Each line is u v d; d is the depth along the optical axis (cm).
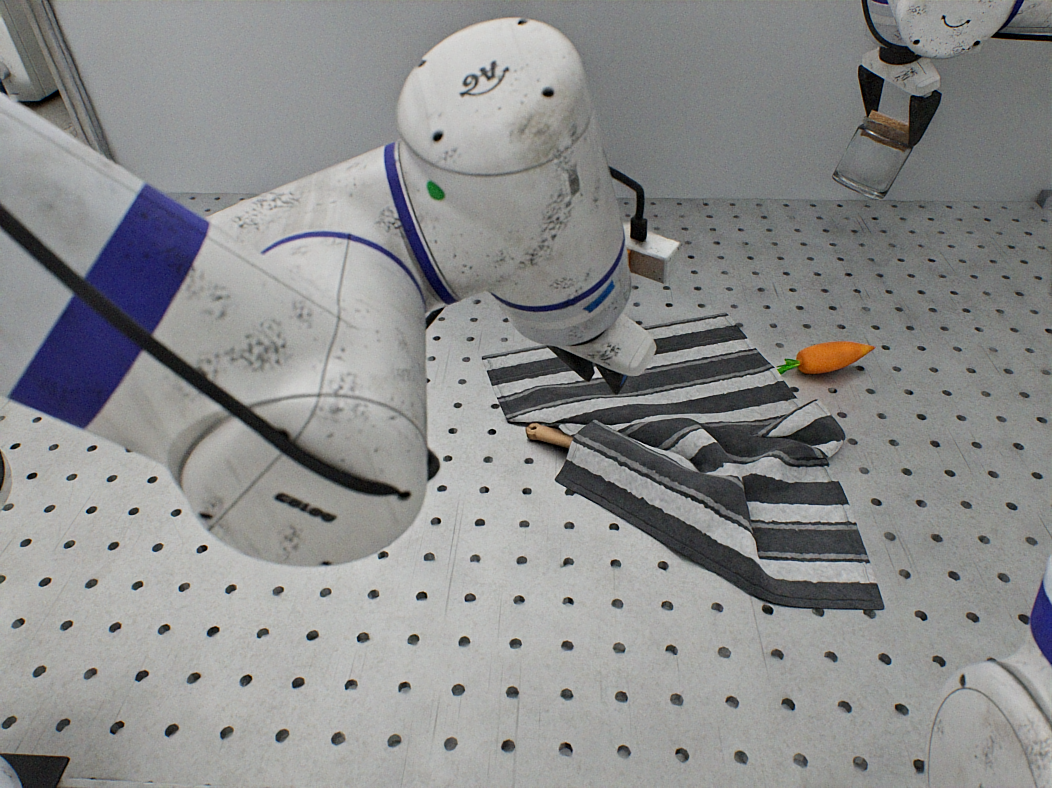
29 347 24.5
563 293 44.6
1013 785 37.4
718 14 122.1
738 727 65.9
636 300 117.5
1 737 66.2
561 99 34.6
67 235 24.2
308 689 69.2
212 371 26.9
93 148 140.6
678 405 98.0
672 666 70.4
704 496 79.9
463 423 96.5
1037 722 36.6
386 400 29.7
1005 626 73.1
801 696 68.0
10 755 62.4
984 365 103.9
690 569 78.7
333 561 32.4
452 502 86.3
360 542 31.7
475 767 63.7
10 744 65.7
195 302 26.5
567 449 92.6
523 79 35.3
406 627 74.0
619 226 45.1
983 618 73.8
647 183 142.5
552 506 85.6
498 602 76.0
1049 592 37.5
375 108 135.6
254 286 28.4
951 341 108.2
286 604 76.2
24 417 98.6
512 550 81.0
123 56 131.8
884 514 84.0
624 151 138.5
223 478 28.2
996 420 95.4
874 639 72.3
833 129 133.7
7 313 23.8
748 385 101.1
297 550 31.6
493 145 34.4
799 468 89.2
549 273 42.7
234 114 137.7
